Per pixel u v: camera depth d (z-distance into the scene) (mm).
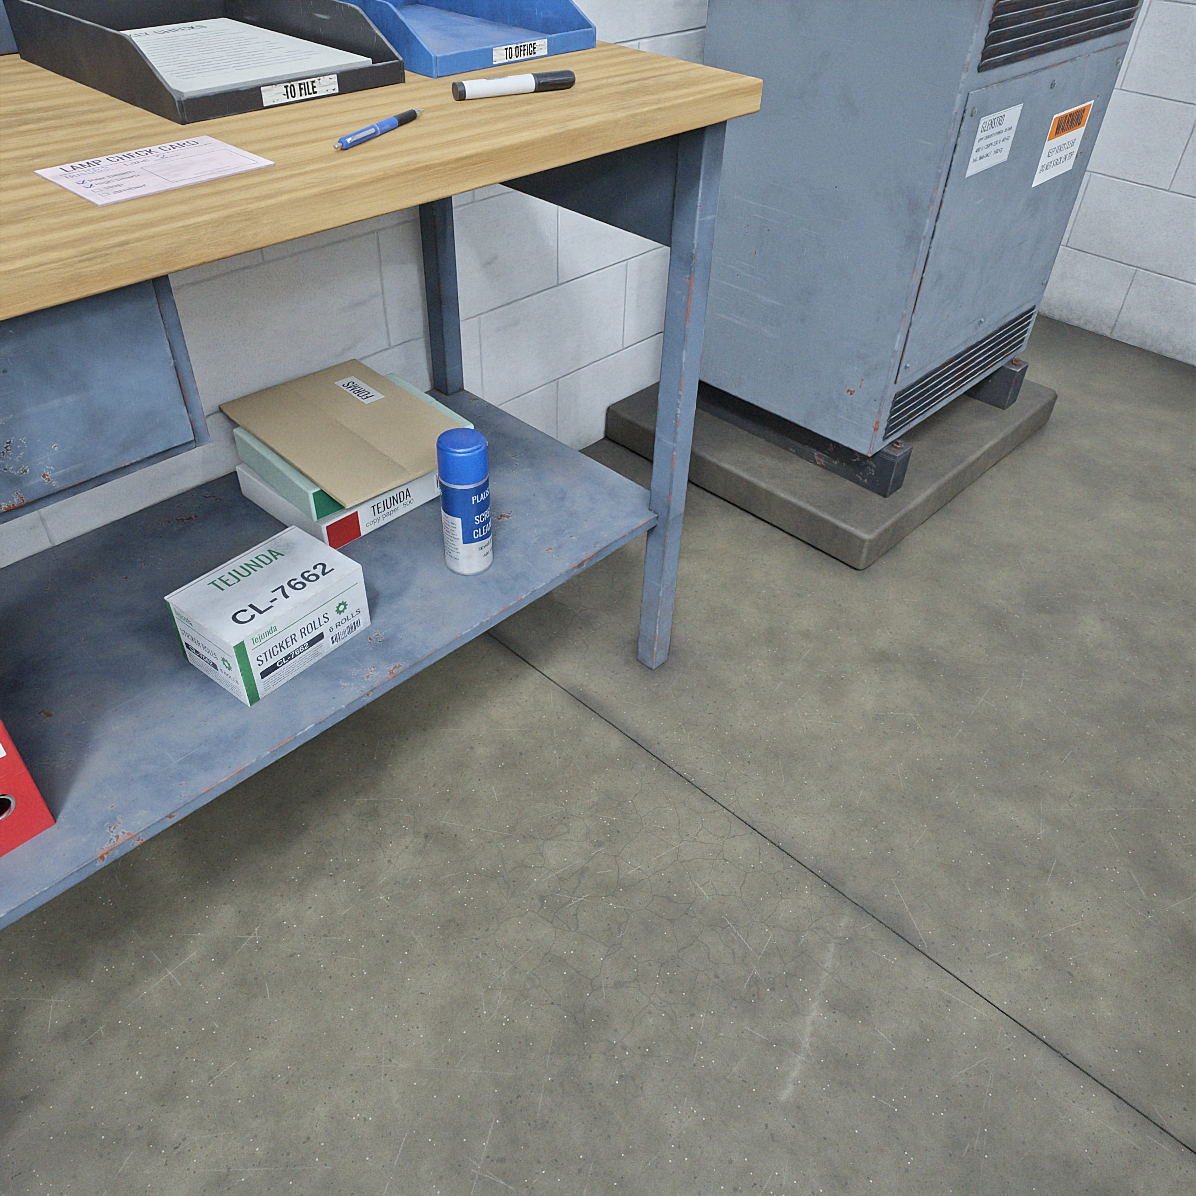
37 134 839
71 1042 1151
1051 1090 1148
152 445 790
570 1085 1133
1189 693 1669
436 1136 1086
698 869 1365
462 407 1696
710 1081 1142
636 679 1649
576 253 1895
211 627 1098
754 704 1613
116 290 711
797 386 1900
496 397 1922
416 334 1698
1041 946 1291
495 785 1466
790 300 1820
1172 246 2553
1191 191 2468
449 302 1627
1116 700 1650
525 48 1106
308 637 1172
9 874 960
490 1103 1115
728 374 2009
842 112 1585
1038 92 1630
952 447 2095
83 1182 1038
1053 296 2824
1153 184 2519
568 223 1840
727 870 1365
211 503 1451
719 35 1676
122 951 1241
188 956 1239
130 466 795
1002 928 1310
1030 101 1624
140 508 1466
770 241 1792
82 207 707
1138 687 1676
